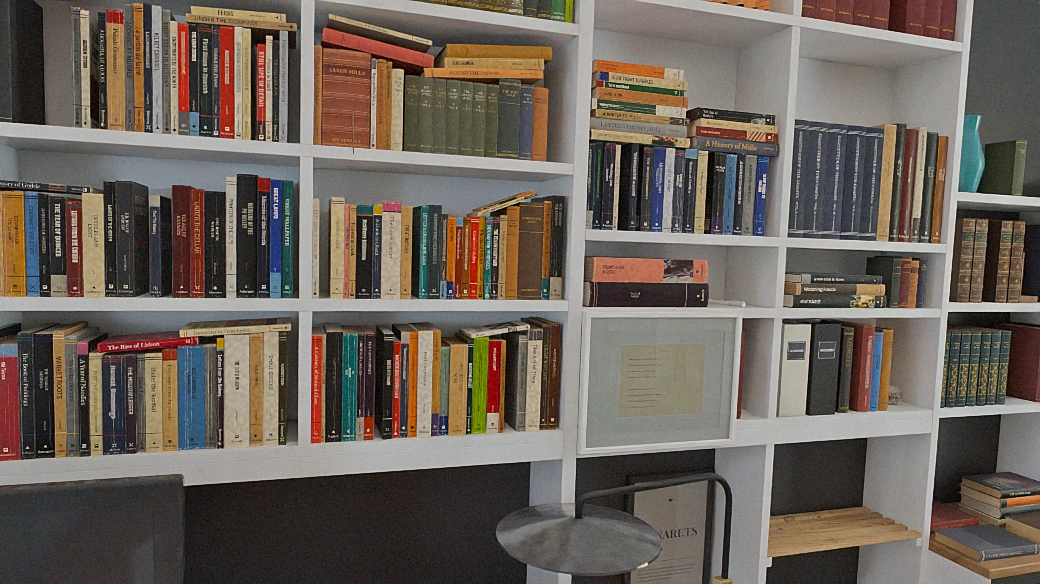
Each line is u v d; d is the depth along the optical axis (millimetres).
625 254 1873
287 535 1659
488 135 1512
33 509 1026
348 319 1660
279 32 1381
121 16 1278
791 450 2103
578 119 1557
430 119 1470
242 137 1362
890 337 1918
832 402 1865
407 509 1745
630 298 1654
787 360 1807
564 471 1621
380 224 1455
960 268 1976
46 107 1433
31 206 1264
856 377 1912
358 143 1430
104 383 1320
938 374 1959
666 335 1660
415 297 1542
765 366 1803
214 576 1615
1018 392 2169
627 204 1640
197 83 1327
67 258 1283
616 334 1618
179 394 1367
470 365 1545
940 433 2287
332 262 1436
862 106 2075
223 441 1397
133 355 1331
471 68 1488
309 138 1385
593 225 1612
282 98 1379
